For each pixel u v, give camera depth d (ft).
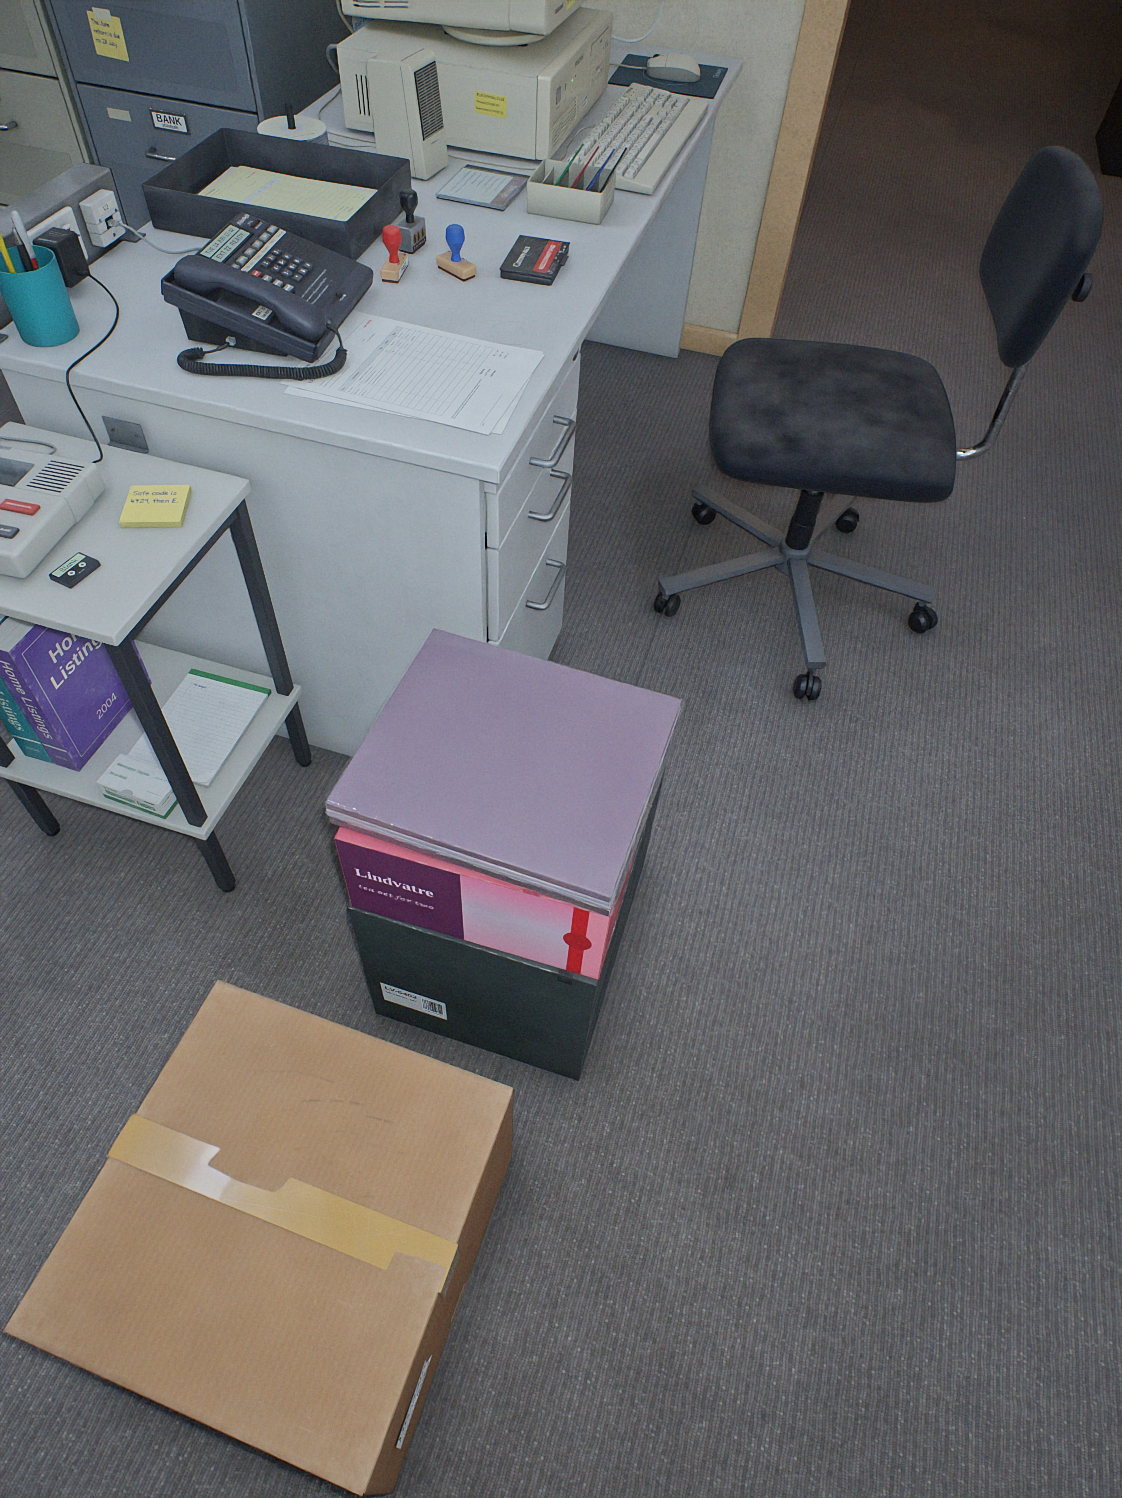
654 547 7.150
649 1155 4.425
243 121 6.572
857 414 5.525
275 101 6.583
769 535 6.686
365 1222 3.344
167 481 4.158
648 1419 3.797
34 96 6.901
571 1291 4.065
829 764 5.922
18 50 6.680
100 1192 3.372
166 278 4.049
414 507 4.113
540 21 5.174
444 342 4.344
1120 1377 3.955
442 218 5.158
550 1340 3.951
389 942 4.057
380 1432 2.977
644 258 8.255
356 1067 3.685
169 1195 3.375
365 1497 3.608
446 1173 3.455
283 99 6.665
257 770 5.706
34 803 5.114
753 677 6.358
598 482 7.622
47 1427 3.700
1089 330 9.532
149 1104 3.565
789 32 6.958
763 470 5.318
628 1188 4.332
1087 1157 4.504
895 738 6.077
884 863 5.484
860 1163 4.443
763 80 7.227
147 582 3.756
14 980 4.823
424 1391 3.678
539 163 5.678
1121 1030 4.909
